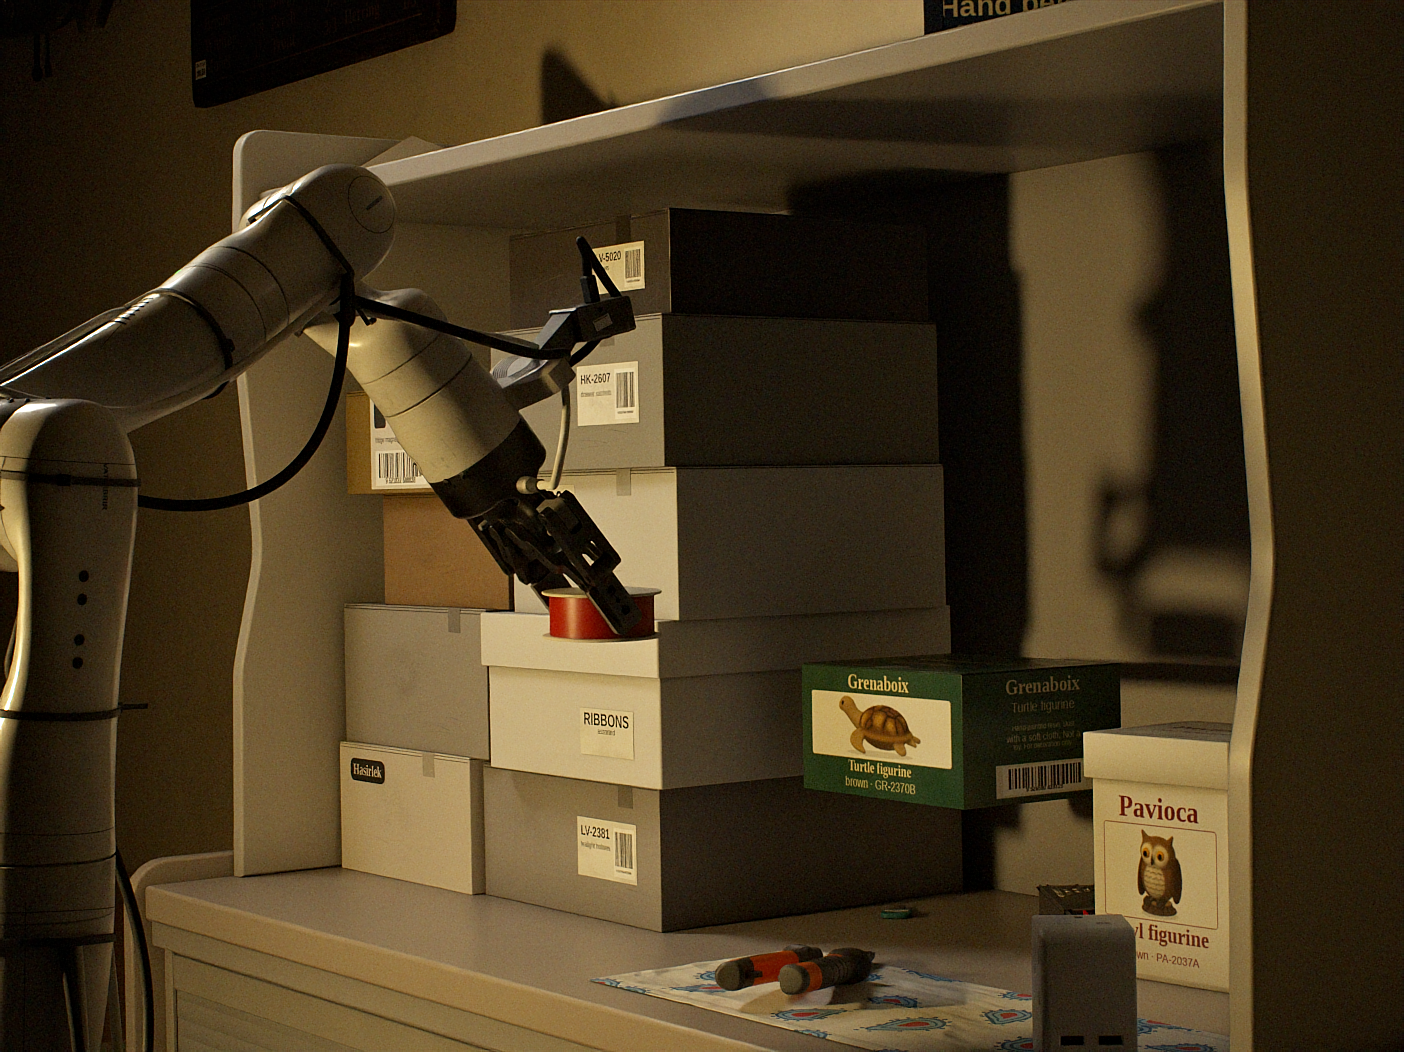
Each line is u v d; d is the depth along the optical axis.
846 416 1.978
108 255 3.560
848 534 1.971
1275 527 1.322
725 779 1.917
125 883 1.429
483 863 2.117
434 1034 1.843
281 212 1.548
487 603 2.101
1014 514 2.061
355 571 2.302
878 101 1.669
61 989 1.332
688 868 1.923
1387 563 1.373
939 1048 1.486
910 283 2.023
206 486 3.322
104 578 1.349
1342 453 1.352
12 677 1.327
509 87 2.716
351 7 2.938
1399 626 1.379
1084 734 1.721
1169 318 1.922
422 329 1.612
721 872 1.941
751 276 1.932
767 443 1.932
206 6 3.241
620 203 2.214
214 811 3.318
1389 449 1.375
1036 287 2.036
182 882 2.213
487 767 2.105
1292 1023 1.325
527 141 1.896
